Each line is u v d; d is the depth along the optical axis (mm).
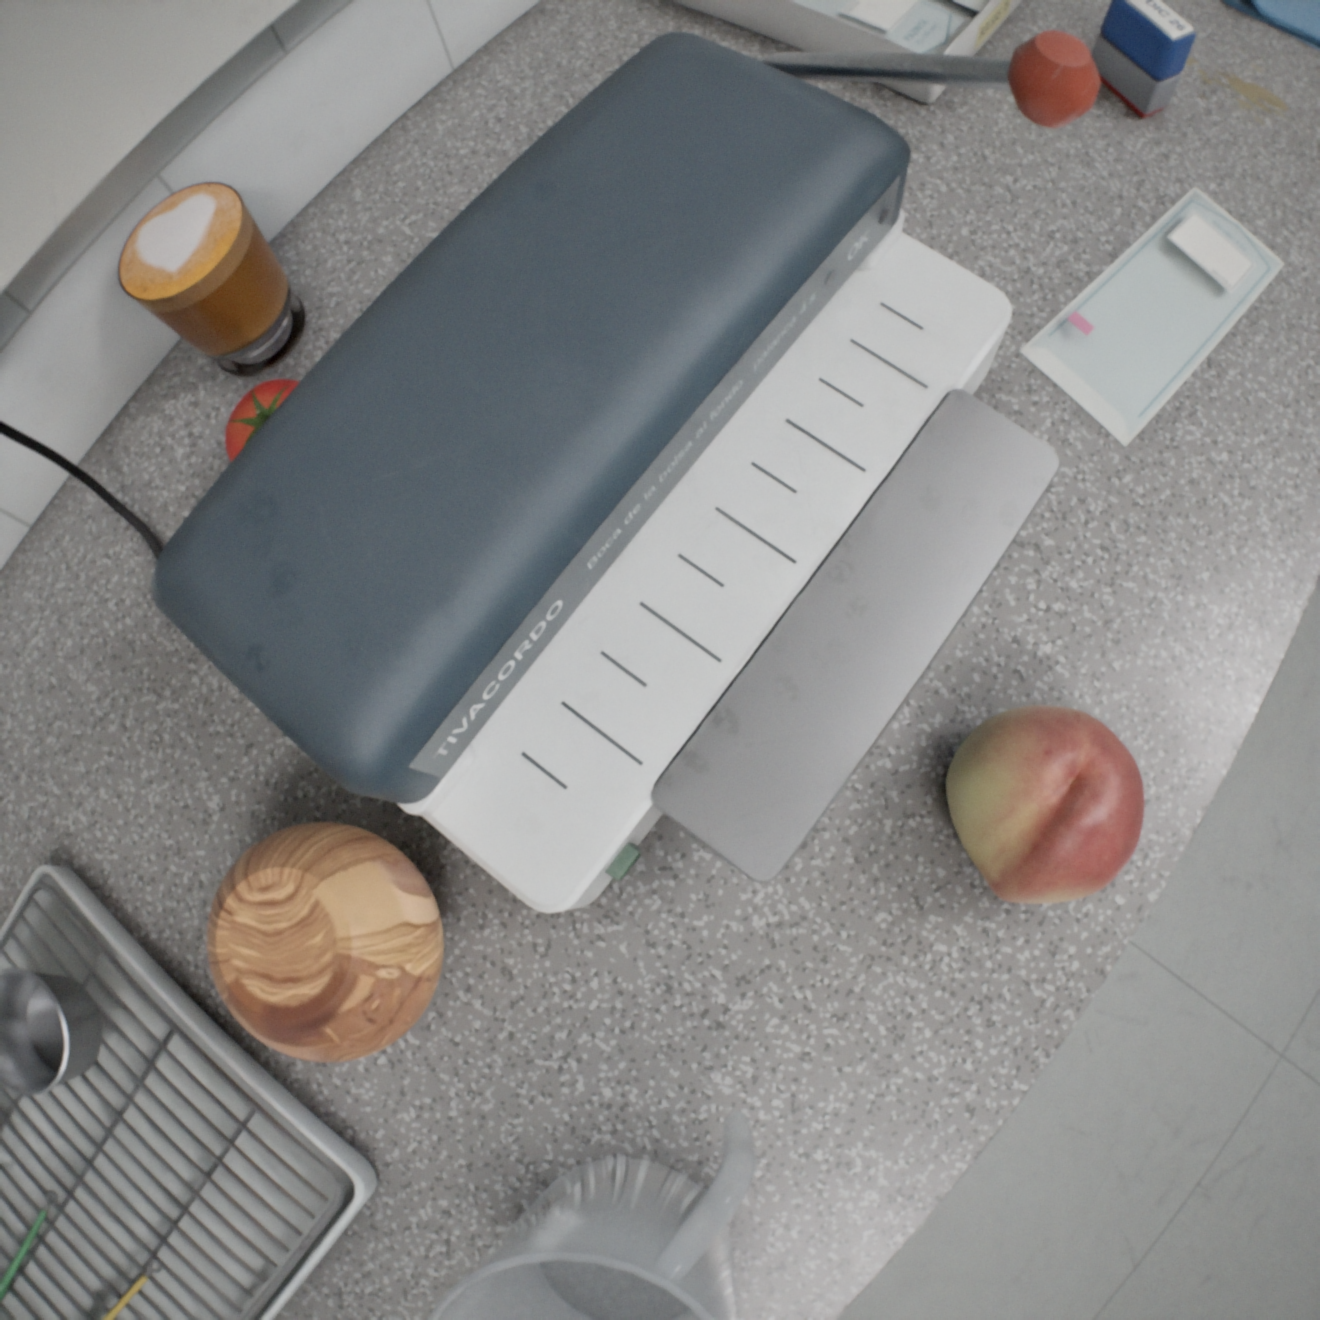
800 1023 376
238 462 313
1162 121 480
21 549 467
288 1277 354
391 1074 383
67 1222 366
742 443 375
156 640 444
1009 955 375
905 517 362
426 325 316
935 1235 1119
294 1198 346
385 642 288
